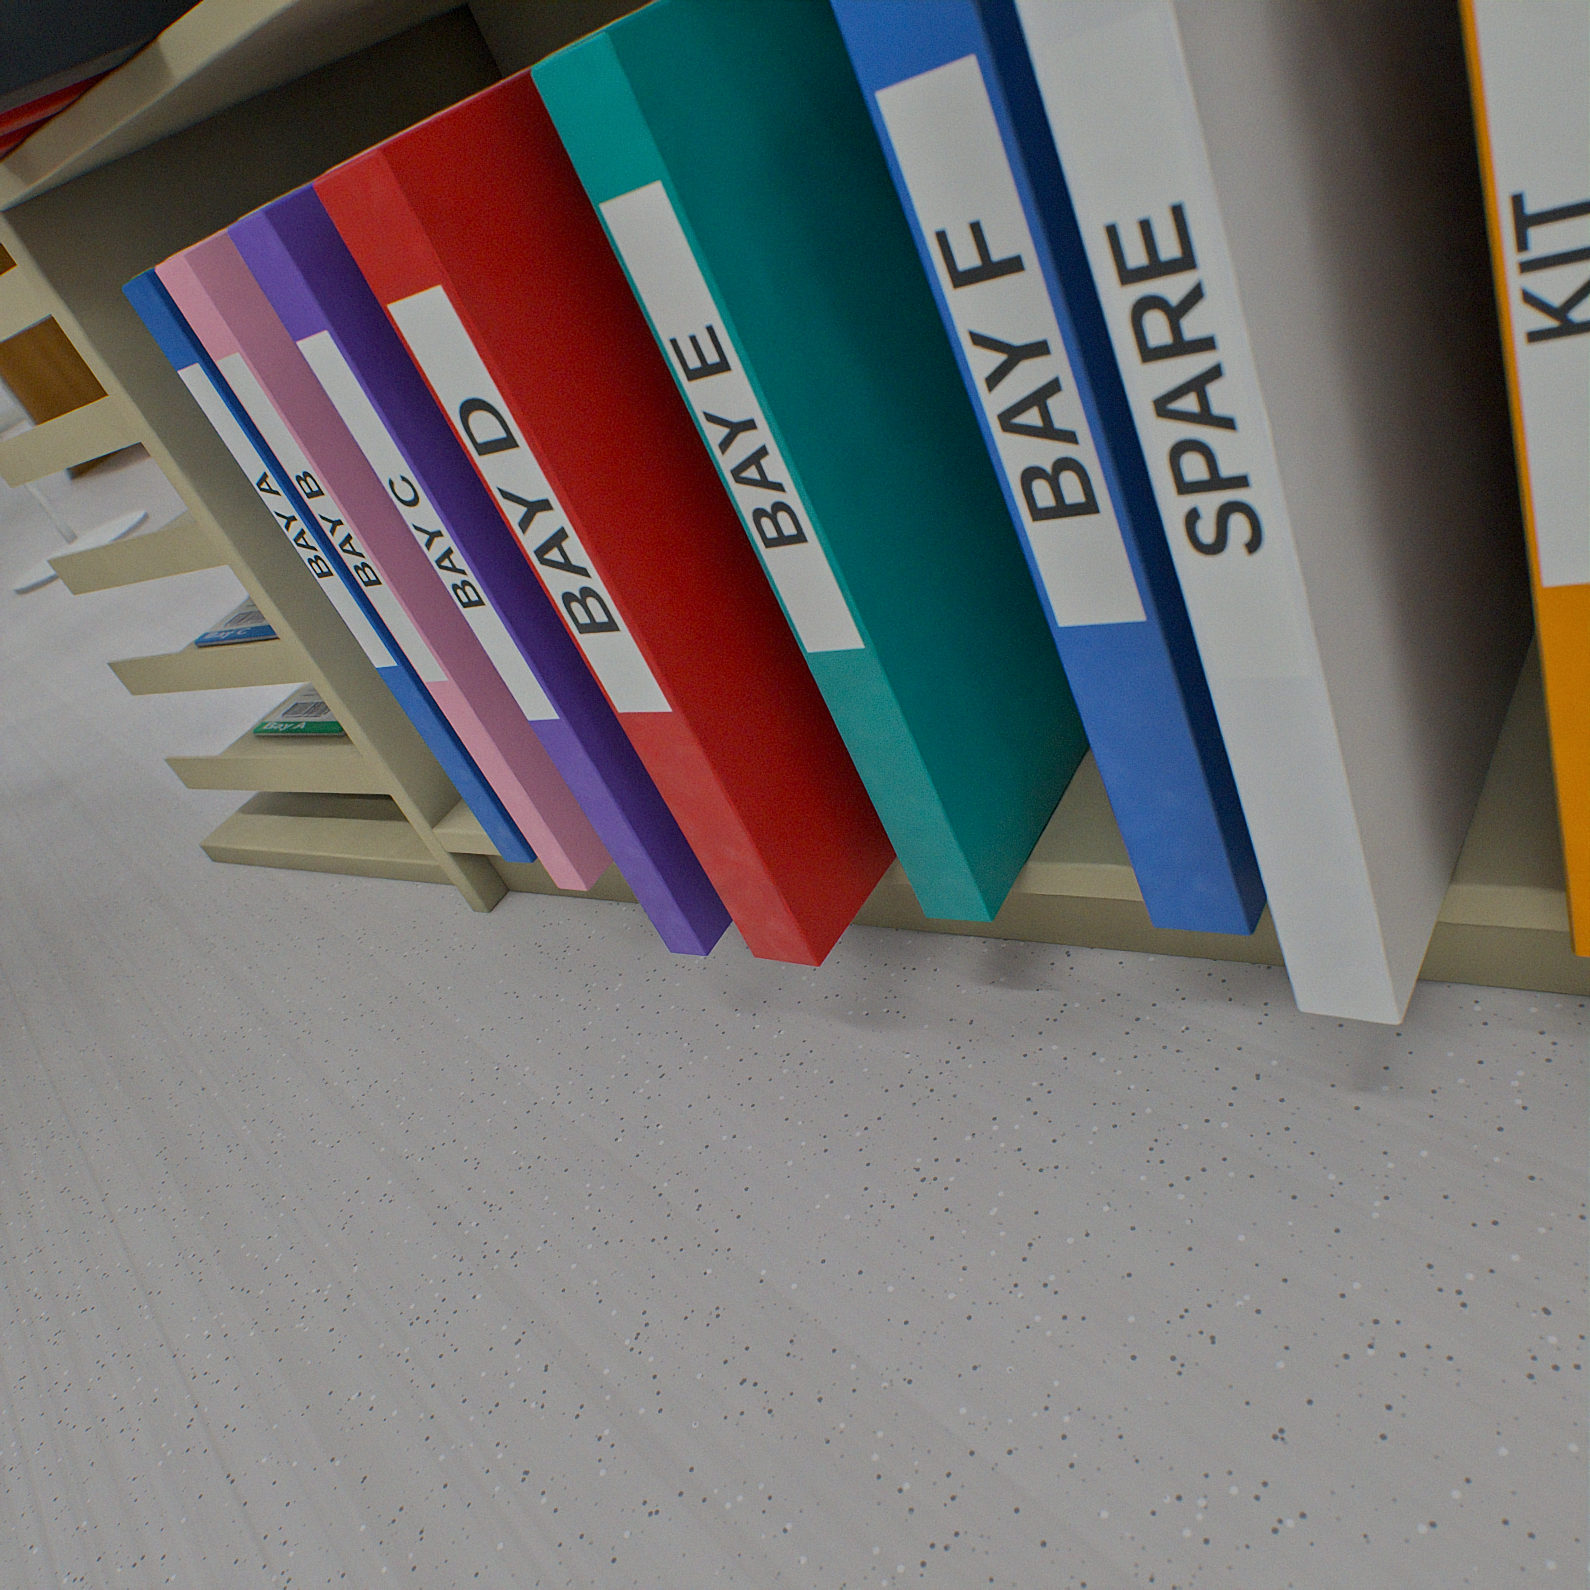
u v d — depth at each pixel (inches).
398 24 26.00
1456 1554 12.91
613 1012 25.82
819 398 15.60
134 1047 33.00
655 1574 16.20
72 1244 27.18
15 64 16.26
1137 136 9.95
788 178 15.07
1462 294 15.43
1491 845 16.41
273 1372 21.75
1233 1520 14.00
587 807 20.04
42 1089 33.28
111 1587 19.53
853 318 16.13
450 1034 27.57
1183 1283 16.40
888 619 16.82
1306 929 14.58
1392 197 13.24
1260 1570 13.52
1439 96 14.38
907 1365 17.07
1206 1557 13.82
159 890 40.61
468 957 29.75
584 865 24.39
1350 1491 13.76
